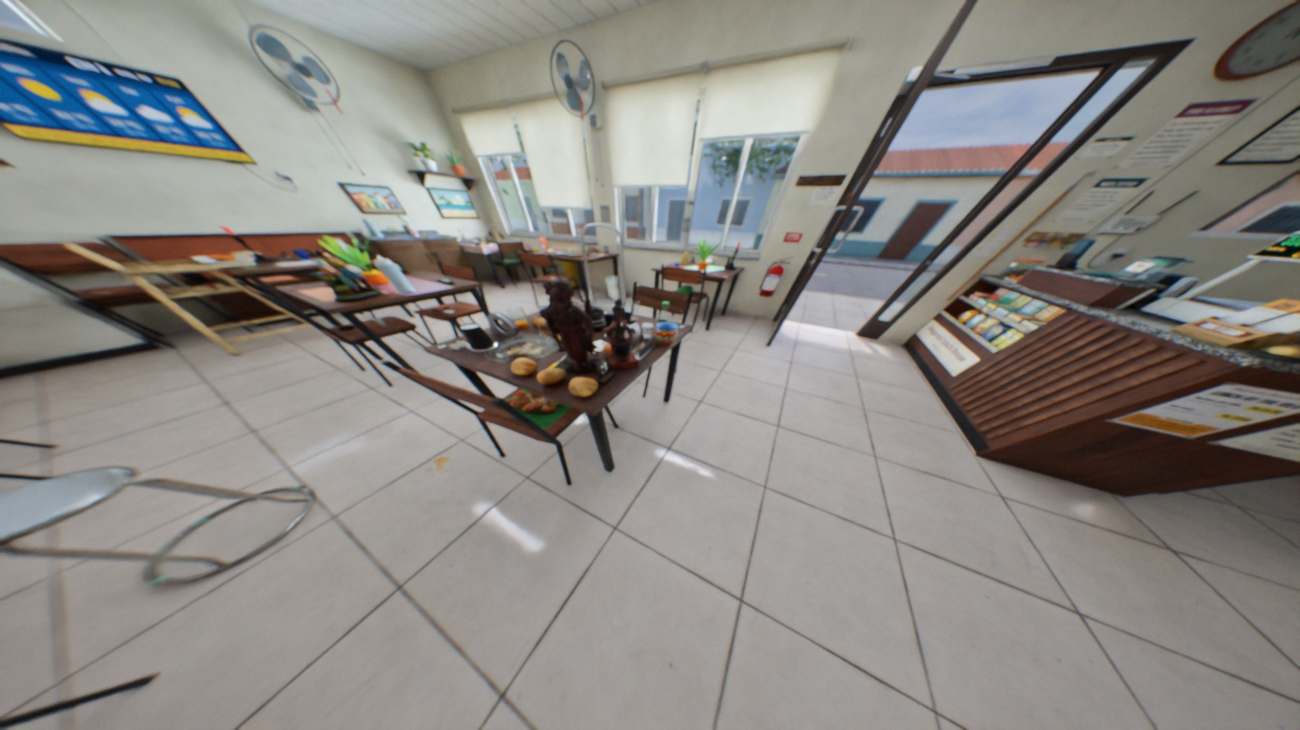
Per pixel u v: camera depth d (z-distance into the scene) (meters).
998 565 0.907
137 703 0.594
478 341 0.854
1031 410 1.200
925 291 2.204
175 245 2.033
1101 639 0.750
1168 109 1.270
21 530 0.548
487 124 2.813
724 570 0.863
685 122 2.076
